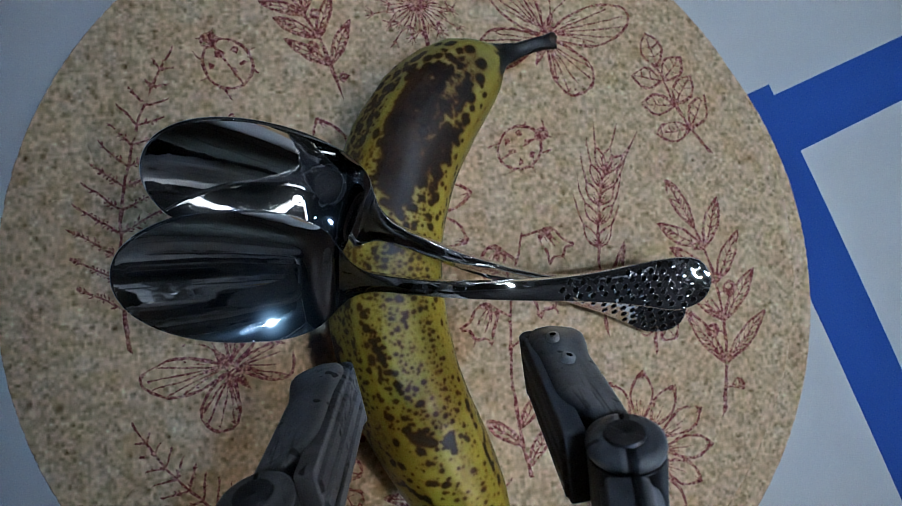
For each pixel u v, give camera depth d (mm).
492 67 174
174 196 132
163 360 177
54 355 173
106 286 177
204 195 136
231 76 187
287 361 183
